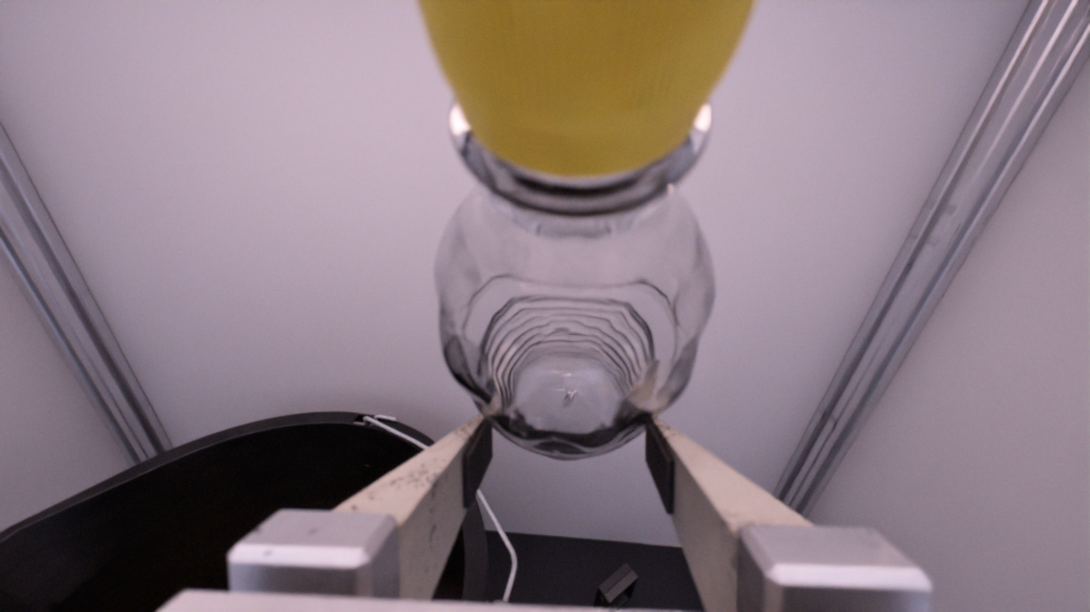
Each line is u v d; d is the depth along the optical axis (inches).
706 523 3.19
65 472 16.01
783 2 10.39
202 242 14.26
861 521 15.37
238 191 13.33
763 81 11.25
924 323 13.39
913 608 2.05
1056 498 9.68
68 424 15.97
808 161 12.21
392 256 14.24
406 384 17.03
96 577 11.33
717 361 15.86
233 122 12.31
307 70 11.56
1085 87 9.78
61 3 11.00
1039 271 10.41
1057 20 9.54
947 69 10.95
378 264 14.41
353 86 11.71
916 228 12.85
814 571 2.11
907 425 13.79
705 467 3.74
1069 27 9.48
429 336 15.81
